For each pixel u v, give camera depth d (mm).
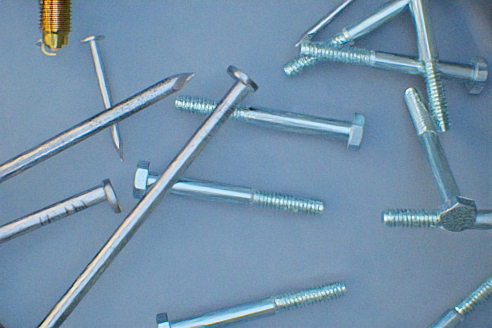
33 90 430
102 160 428
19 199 427
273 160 428
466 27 432
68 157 428
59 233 426
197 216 427
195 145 407
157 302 424
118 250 406
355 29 418
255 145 429
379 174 428
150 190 407
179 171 407
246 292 425
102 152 429
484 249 426
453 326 412
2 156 429
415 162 428
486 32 430
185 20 432
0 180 408
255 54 431
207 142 409
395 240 426
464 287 425
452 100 430
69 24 410
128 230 405
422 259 425
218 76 431
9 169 408
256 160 428
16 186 428
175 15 432
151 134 429
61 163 428
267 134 429
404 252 426
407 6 417
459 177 428
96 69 418
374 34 432
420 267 425
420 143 406
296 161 428
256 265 425
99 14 432
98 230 426
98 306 424
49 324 402
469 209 378
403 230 426
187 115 430
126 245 426
